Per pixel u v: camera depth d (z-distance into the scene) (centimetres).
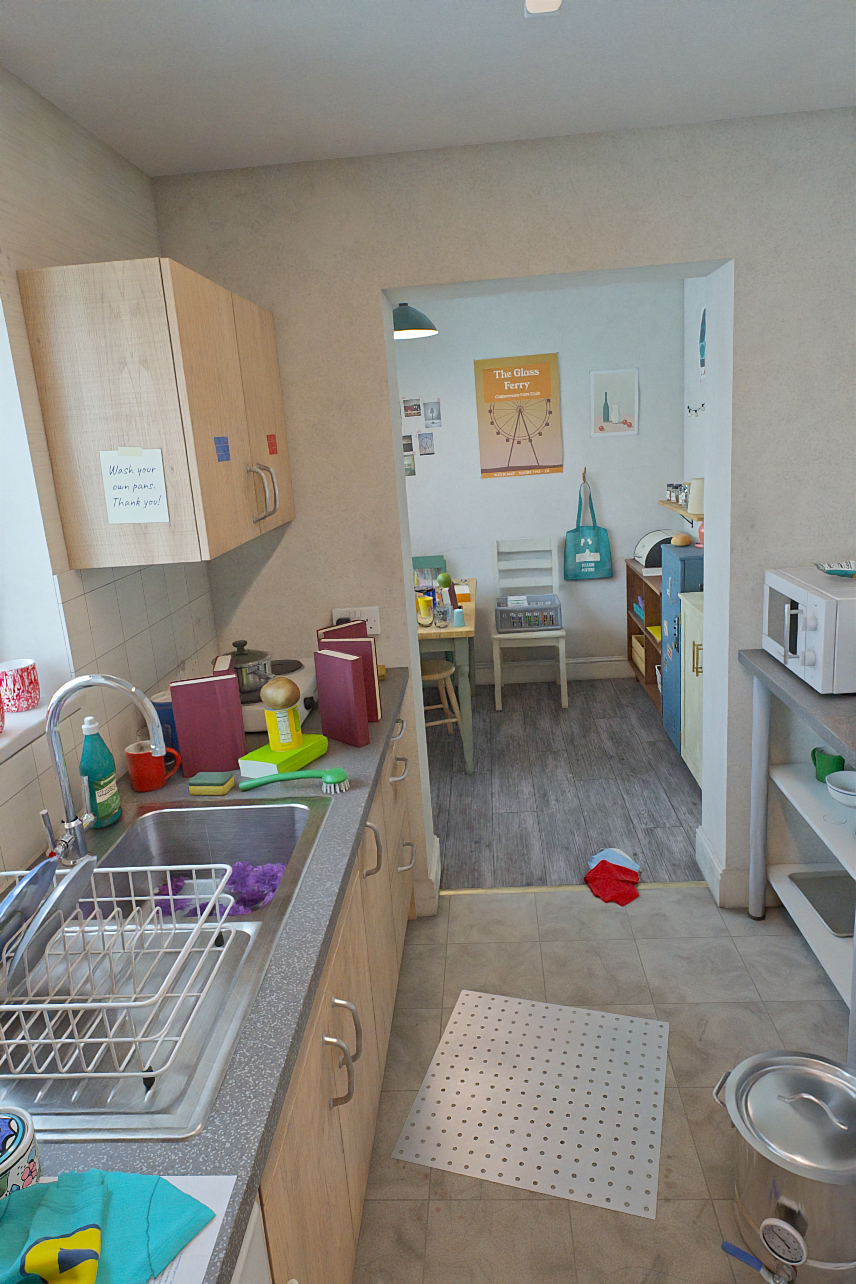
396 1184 184.1
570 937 267.1
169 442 167.6
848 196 222.8
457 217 229.9
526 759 410.5
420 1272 164.6
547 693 507.3
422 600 396.4
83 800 157.0
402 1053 222.7
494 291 255.1
